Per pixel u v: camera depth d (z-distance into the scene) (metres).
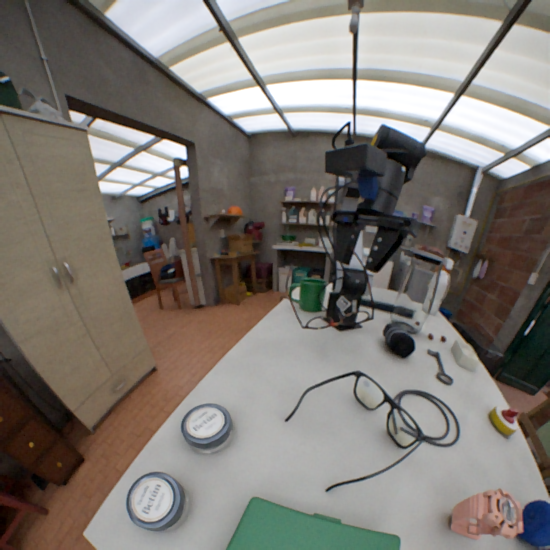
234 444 0.254
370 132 1.012
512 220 0.814
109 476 0.922
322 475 0.221
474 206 1.168
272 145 1.560
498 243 1.116
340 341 0.440
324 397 0.312
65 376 0.842
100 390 1.108
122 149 0.982
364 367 0.369
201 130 0.959
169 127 0.726
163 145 1.118
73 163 0.343
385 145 0.112
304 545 0.137
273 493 0.208
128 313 1.143
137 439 1.115
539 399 1.259
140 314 2.758
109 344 1.085
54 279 0.597
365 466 0.225
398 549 0.123
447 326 0.580
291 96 0.688
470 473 0.195
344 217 0.222
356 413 0.287
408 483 0.203
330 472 0.223
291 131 1.262
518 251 0.867
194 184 1.429
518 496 0.149
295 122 1.110
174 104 0.588
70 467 0.848
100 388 1.105
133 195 2.410
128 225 2.778
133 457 1.023
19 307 0.484
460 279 2.008
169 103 0.557
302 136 1.358
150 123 0.598
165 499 0.174
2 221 0.257
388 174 0.138
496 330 1.392
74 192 0.439
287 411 0.293
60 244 0.536
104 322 0.996
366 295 0.420
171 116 0.658
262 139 1.504
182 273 2.470
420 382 0.337
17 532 0.542
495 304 1.373
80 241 0.624
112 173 1.399
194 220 1.797
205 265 2.248
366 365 0.373
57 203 0.406
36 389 0.887
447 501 0.176
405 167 0.131
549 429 0.657
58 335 0.736
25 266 0.433
